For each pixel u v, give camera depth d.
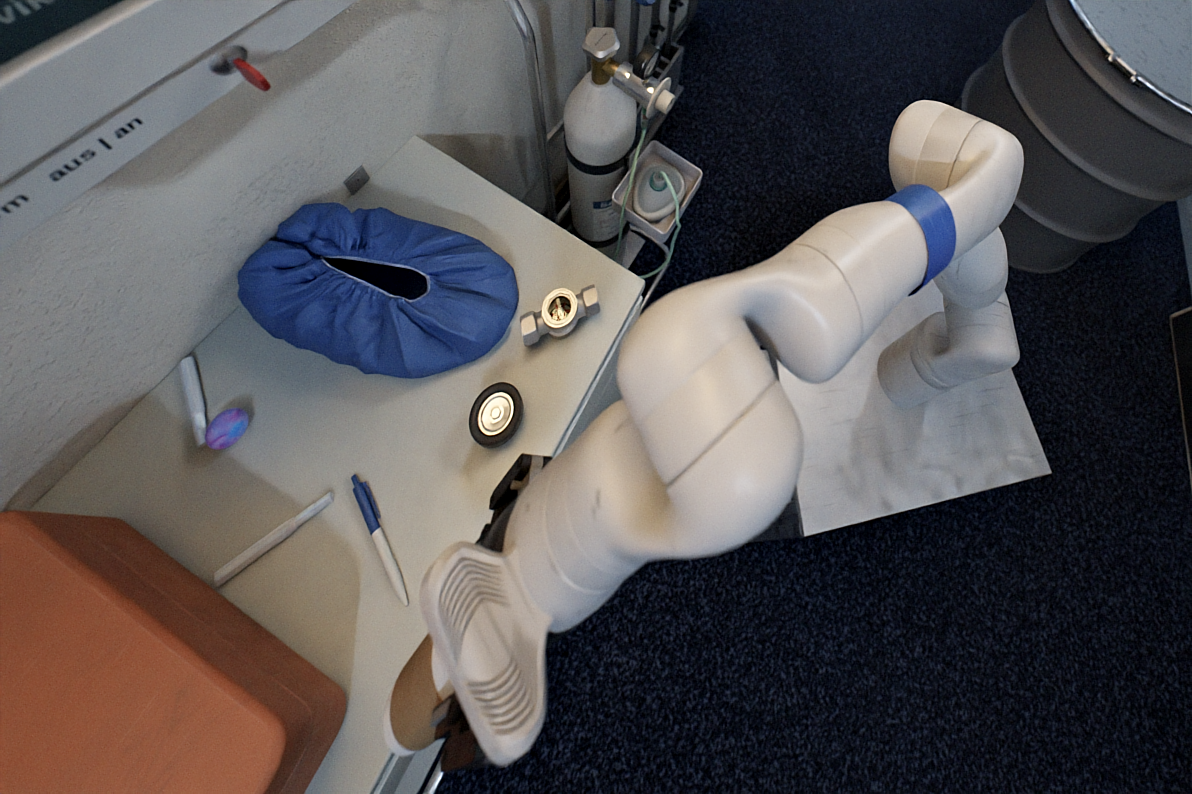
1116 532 1.412
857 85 2.204
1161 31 1.440
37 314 0.500
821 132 2.022
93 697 0.413
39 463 0.556
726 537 0.237
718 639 1.148
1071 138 1.459
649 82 0.909
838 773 1.066
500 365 0.722
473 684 0.270
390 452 0.647
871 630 1.203
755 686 1.116
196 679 0.427
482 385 0.705
